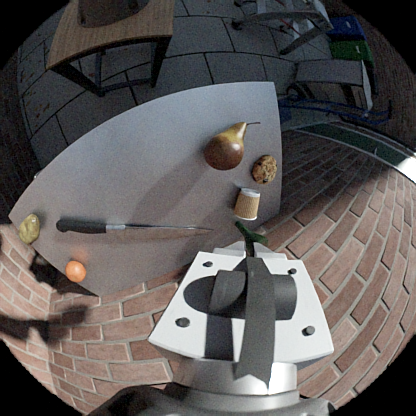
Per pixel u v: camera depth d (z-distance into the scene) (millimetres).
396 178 325
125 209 261
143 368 166
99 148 186
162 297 349
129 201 257
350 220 344
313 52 788
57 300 332
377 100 739
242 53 743
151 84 662
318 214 426
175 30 482
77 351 152
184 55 654
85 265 278
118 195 241
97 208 233
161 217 304
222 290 63
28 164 437
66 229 200
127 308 328
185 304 65
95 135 171
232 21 466
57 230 204
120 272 339
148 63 609
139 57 552
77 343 183
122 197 247
